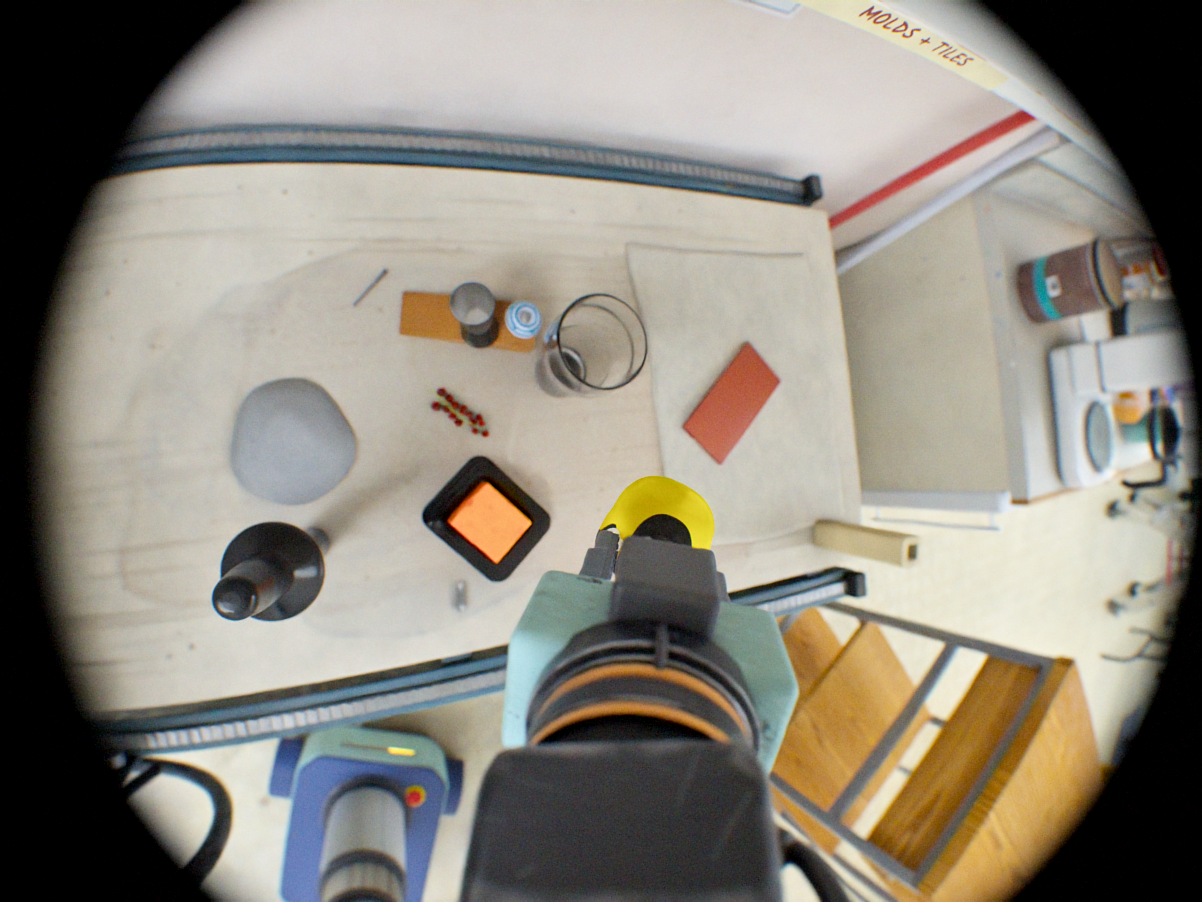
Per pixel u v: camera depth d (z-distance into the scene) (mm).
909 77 586
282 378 495
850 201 956
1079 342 972
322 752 1029
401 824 990
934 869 697
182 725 470
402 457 538
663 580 149
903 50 535
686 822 94
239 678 471
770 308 721
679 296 667
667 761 104
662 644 132
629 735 113
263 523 340
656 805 98
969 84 591
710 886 85
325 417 495
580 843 94
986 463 941
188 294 462
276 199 494
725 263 696
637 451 640
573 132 675
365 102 554
